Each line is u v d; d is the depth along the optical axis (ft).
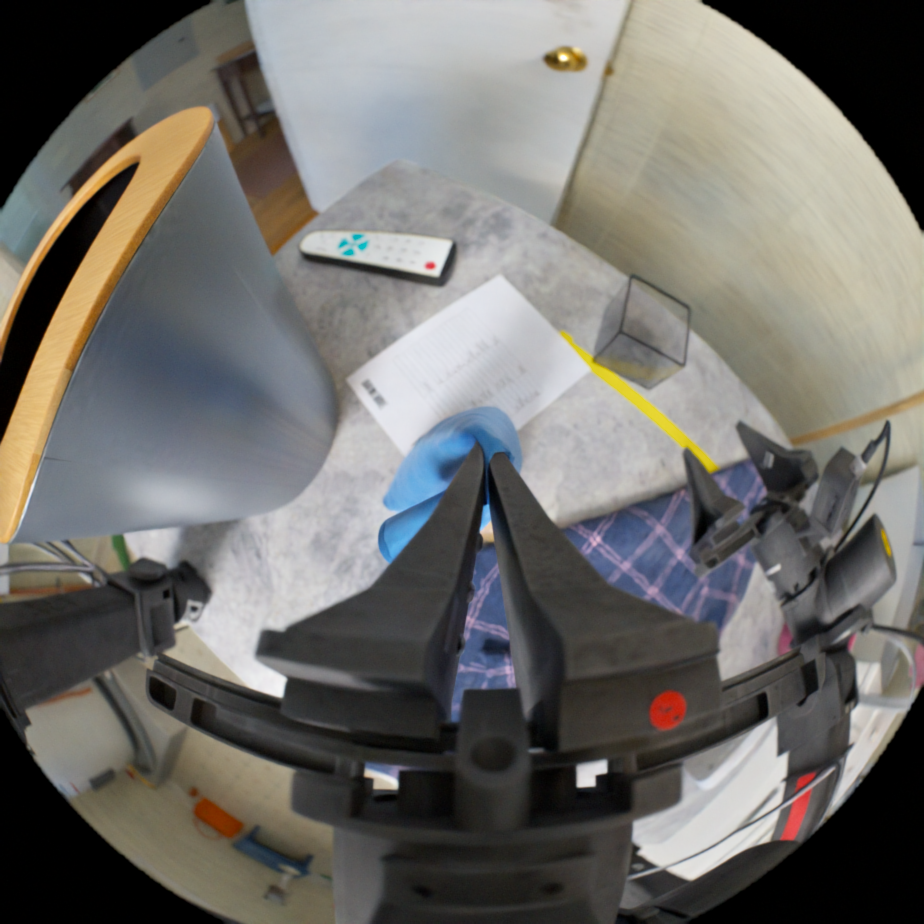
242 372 0.501
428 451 0.562
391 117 1.943
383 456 1.166
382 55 1.245
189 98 2.330
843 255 0.896
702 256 2.060
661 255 2.364
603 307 1.272
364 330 1.229
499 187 2.307
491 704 0.167
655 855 0.905
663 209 1.942
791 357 2.057
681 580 1.100
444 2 0.623
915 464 0.977
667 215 1.966
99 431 0.246
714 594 1.105
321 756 0.174
